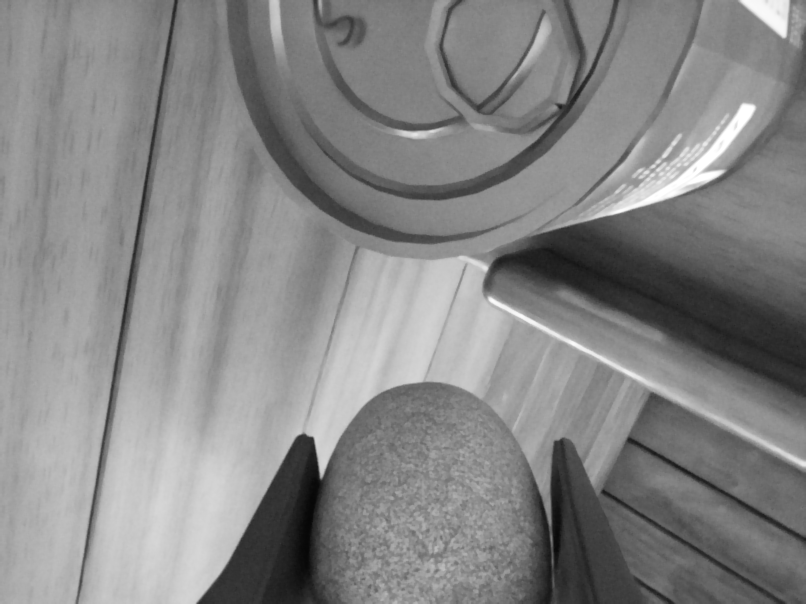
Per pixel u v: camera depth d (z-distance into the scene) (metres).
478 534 0.097
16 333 0.148
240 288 0.199
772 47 0.123
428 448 0.105
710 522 1.062
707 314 0.188
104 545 0.202
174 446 0.208
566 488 0.105
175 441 0.207
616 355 0.173
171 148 0.158
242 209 0.185
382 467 0.103
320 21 0.110
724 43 0.094
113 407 0.181
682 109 0.092
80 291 0.156
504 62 0.095
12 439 0.159
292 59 0.116
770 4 0.113
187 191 0.168
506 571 0.098
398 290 0.275
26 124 0.130
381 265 0.256
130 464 0.196
